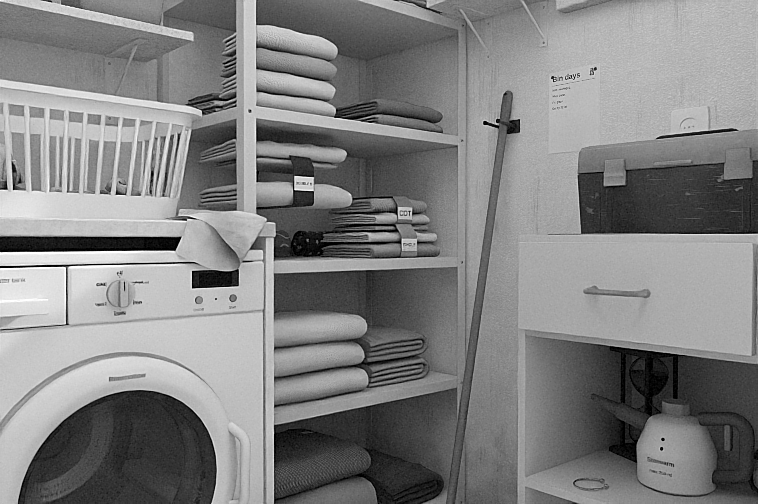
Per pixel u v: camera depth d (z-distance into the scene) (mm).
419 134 1909
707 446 1290
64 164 1256
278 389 1654
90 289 1183
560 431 1465
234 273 1364
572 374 1492
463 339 2034
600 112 1720
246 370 1390
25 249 1403
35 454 1094
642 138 1639
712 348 1091
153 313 1257
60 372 1162
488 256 1856
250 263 1389
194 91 1953
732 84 1486
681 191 1270
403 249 1927
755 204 1183
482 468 2014
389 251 1895
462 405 1808
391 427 2304
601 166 1379
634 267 1187
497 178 1879
